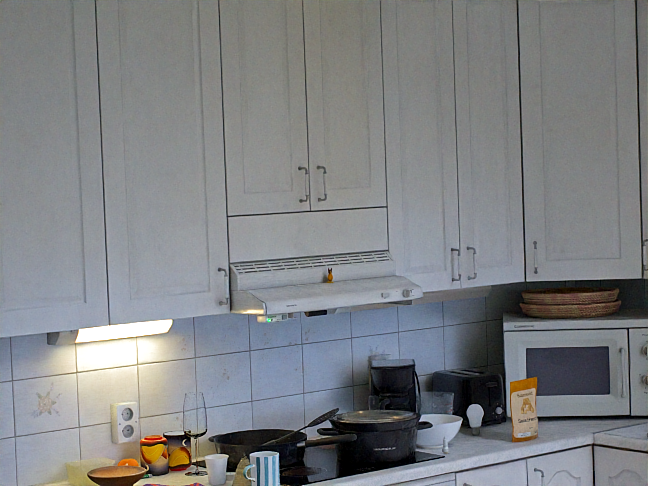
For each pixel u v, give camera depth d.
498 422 5.294
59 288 4.208
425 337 5.466
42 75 4.164
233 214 4.552
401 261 4.952
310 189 4.724
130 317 4.346
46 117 4.174
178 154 4.432
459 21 5.085
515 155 5.253
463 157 5.107
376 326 5.328
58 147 4.198
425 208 5.010
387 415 4.872
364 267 4.815
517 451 4.861
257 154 4.601
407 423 4.681
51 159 4.186
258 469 4.335
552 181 5.265
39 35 4.157
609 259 5.259
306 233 4.718
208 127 4.493
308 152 4.719
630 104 5.223
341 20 4.784
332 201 4.777
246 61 4.570
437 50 5.034
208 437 4.914
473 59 5.126
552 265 5.281
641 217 5.260
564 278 5.279
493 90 5.185
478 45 5.139
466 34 5.105
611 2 5.215
